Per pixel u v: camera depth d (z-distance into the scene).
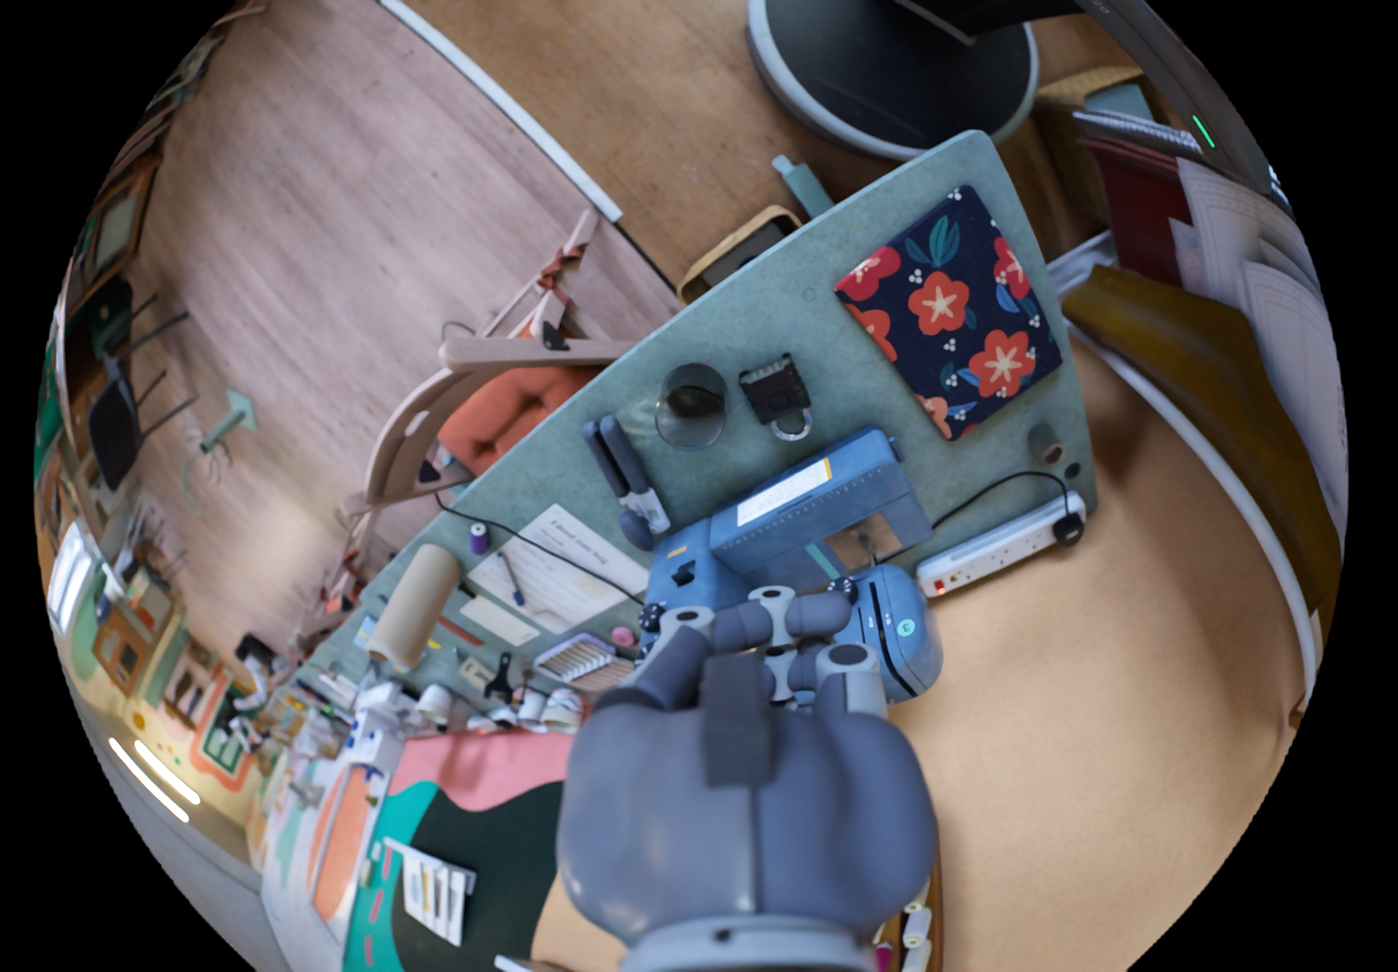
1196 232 0.273
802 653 0.216
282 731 2.382
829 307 0.454
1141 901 0.163
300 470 1.755
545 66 0.814
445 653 1.036
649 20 0.737
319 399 1.488
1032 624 0.569
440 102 0.855
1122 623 0.456
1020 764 0.447
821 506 0.506
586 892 0.088
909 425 0.530
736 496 0.602
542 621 0.866
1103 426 0.657
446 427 0.855
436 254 1.137
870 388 0.507
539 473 0.630
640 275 1.161
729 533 0.558
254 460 1.759
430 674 1.149
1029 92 0.543
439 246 1.122
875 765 0.104
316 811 2.081
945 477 0.572
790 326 0.472
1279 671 0.178
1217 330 0.287
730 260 1.065
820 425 0.544
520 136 0.932
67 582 1.208
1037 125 0.745
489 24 0.722
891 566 0.422
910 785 0.100
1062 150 0.725
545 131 0.926
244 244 1.060
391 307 1.244
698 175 0.986
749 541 0.548
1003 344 0.438
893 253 0.399
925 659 0.364
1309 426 0.140
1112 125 0.430
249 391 1.485
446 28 0.712
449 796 1.301
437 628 0.956
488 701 1.202
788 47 0.594
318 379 1.429
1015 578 0.638
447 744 1.561
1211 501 0.415
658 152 0.956
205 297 1.180
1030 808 0.394
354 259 1.138
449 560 0.756
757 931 0.062
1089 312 0.456
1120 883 0.216
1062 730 0.434
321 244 1.097
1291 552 0.158
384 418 1.522
